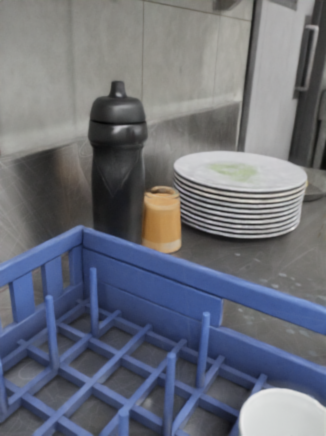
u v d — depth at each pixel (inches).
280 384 14.08
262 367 14.27
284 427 10.98
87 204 23.32
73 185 21.90
